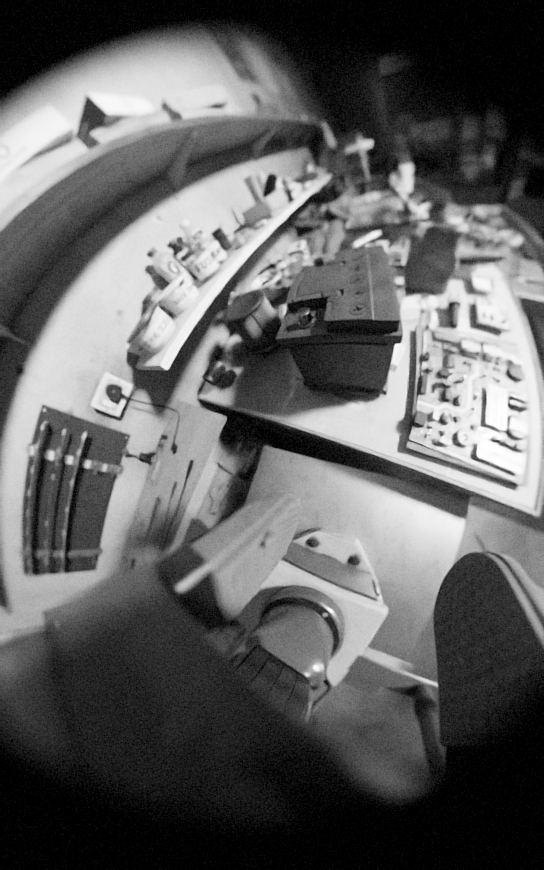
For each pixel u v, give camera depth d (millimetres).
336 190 630
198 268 302
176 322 332
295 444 1053
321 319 213
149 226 277
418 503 240
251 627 190
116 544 504
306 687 53
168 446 511
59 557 314
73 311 255
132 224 245
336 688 361
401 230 309
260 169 358
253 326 395
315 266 247
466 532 411
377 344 176
